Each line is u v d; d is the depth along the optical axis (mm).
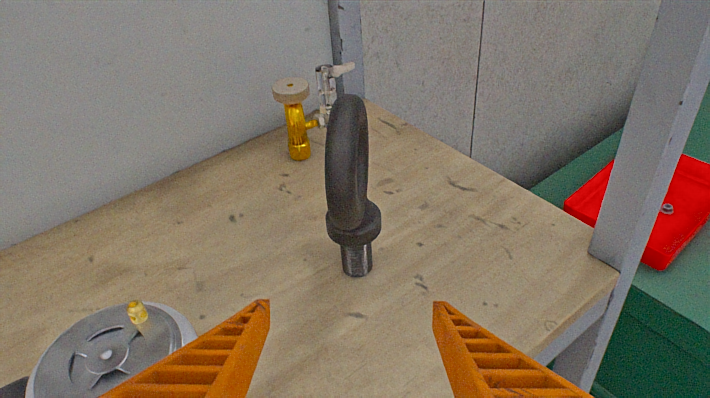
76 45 436
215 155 569
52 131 456
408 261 437
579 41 961
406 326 389
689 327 697
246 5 510
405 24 683
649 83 331
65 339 251
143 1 452
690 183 887
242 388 130
